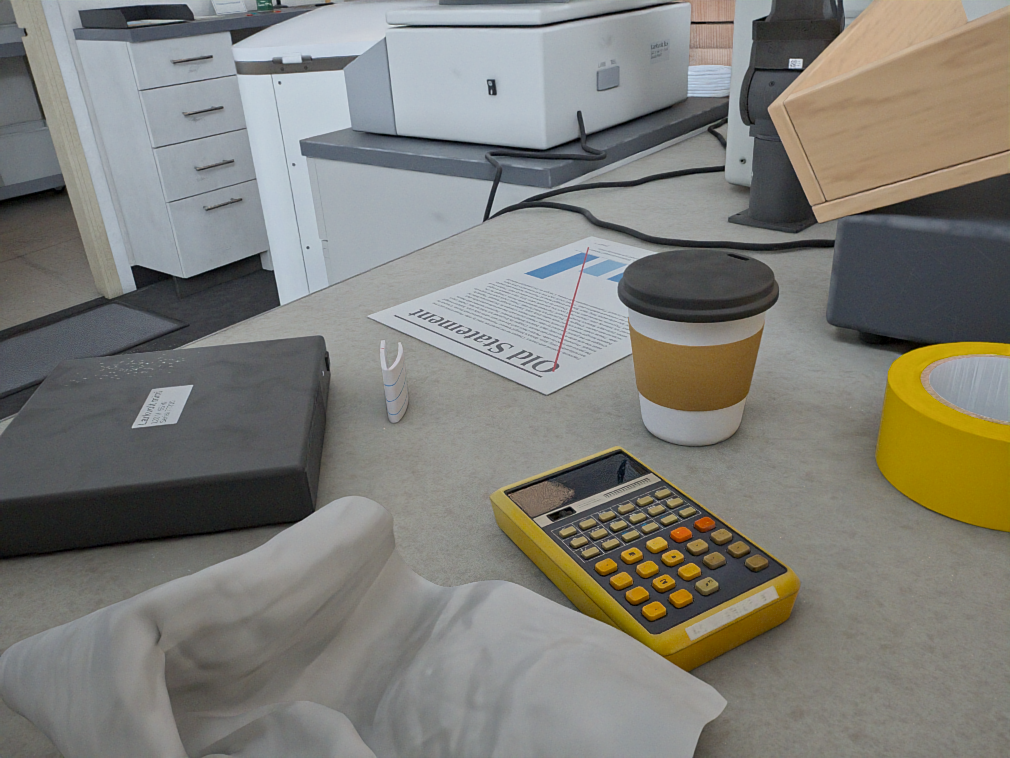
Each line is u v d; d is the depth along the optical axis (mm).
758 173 871
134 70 3026
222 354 580
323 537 301
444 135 1206
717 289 460
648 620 347
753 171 880
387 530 326
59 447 478
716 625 347
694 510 410
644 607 352
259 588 282
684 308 457
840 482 470
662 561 380
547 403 570
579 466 453
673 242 836
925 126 514
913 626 371
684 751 262
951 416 427
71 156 3252
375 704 334
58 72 3147
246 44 1908
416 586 384
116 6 3263
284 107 1938
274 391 525
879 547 419
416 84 1200
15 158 4730
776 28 816
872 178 552
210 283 3553
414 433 544
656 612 349
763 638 369
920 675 347
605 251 840
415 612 377
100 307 3402
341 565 305
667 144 1259
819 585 397
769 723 330
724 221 909
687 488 473
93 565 442
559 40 1080
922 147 522
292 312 745
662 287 468
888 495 457
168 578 429
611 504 421
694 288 463
